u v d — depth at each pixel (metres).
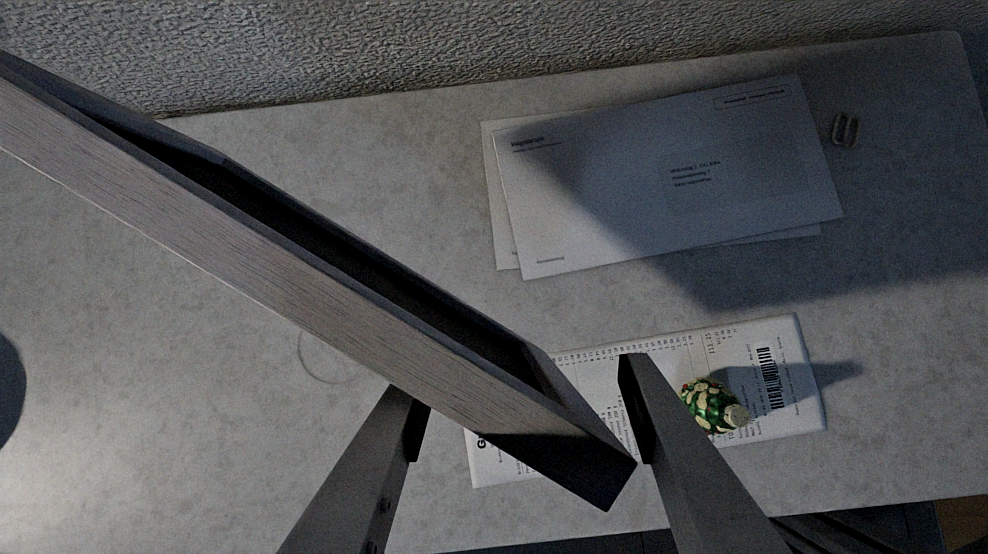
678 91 0.357
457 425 0.324
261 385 0.331
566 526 0.313
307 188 0.352
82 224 0.352
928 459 0.314
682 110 0.350
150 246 0.348
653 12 0.328
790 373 0.323
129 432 0.329
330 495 0.089
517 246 0.338
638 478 0.317
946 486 0.312
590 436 0.106
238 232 0.102
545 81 0.361
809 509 0.311
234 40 0.311
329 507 0.086
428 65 0.359
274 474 0.322
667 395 0.113
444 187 0.350
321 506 0.086
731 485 0.087
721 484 0.088
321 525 0.083
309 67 0.346
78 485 0.324
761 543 0.076
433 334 0.108
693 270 0.337
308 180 0.353
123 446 0.327
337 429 0.326
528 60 0.366
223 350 0.336
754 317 0.331
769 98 0.350
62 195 0.356
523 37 0.339
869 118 0.350
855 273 0.334
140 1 0.272
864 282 0.333
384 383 0.330
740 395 0.322
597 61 0.378
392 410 0.112
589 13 0.322
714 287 0.334
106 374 0.335
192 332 0.338
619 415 0.322
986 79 0.481
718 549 0.075
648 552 1.097
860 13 0.354
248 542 0.316
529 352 0.212
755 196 0.339
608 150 0.347
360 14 0.300
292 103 0.389
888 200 0.341
